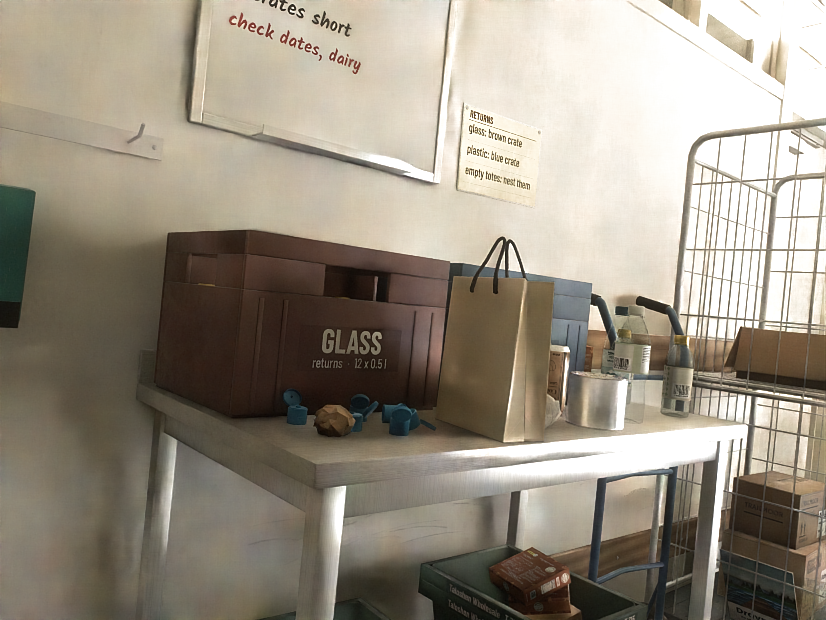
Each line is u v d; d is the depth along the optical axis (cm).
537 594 147.9
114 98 117.7
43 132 110.6
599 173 208.1
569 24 194.3
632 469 123.6
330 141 144.7
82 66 114.2
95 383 118.8
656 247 231.4
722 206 259.2
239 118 131.3
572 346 147.0
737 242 269.0
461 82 169.2
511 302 100.8
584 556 212.8
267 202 137.6
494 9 174.9
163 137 123.5
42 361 113.2
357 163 149.2
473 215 174.9
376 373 113.5
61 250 114.0
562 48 193.1
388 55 152.9
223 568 136.7
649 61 221.4
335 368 107.9
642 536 234.0
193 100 124.8
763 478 239.9
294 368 103.0
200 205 128.7
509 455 97.1
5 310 105.7
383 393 114.7
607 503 222.8
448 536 176.9
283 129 132.0
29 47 109.0
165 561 121.9
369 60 149.7
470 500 181.2
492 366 102.6
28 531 113.6
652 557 220.6
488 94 175.5
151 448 122.0
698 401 257.3
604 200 210.7
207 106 127.1
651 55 221.9
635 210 221.9
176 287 114.5
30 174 110.3
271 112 135.5
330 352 107.1
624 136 215.2
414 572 170.0
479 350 105.8
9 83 107.6
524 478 104.3
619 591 230.9
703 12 239.7
